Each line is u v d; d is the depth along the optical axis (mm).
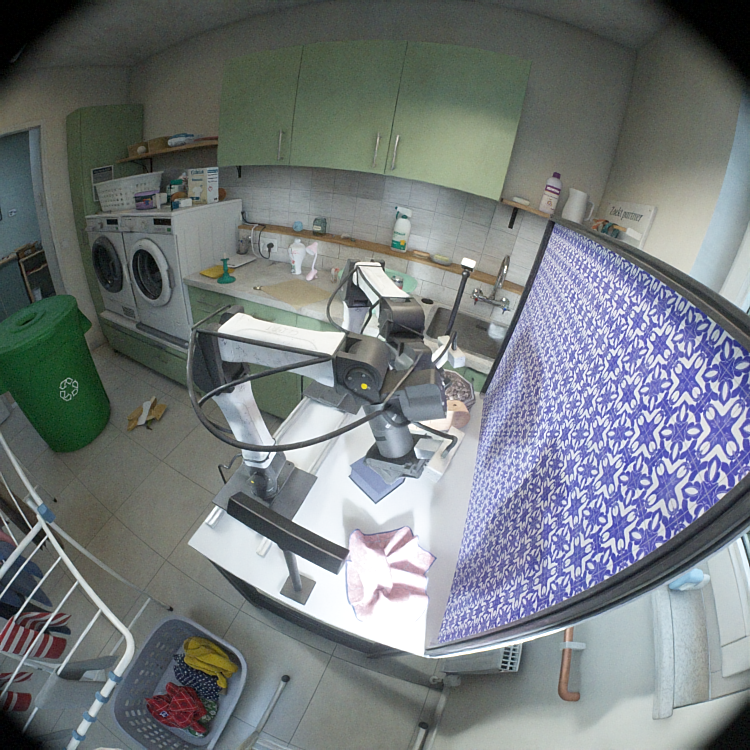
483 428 978
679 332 191
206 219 1487
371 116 988
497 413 856
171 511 1357
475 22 736
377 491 728
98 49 677
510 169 1181
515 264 1457
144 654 680
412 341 556
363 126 1025
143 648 682
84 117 1009
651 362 229
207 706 670
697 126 333
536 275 842
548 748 296
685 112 363
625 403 261
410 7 756
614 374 299
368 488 760
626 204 797
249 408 524
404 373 434
